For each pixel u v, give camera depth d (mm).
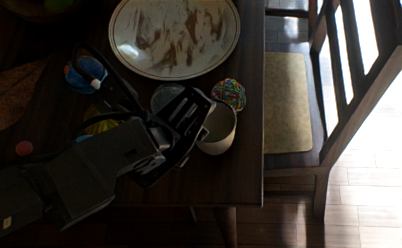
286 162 1074
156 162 499
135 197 706
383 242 1428
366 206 1486
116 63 838
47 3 842
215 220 1455
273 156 1081
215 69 835
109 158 437
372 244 1424
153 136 509
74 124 771
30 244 1418
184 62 834
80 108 787
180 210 1470
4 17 886
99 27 881
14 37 863
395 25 694
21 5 873
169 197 707
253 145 755
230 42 846
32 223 1450
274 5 1940
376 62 740
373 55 1807
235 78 825
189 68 820
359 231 1444
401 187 1522
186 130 574
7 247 1414
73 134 473
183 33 870
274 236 1431
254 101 800
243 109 791
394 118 1659
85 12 899
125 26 867
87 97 799
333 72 1018
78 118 777
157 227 1442
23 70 818
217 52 839
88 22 886
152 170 582
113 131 450
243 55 852
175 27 877
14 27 875
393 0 716
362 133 1625
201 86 815
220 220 1039
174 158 577
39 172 398
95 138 438
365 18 1906
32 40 861
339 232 1441
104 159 434
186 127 574
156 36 865
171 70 817
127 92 506
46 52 847
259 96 805
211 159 740
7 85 799
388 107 1683
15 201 384
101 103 562
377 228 1450
